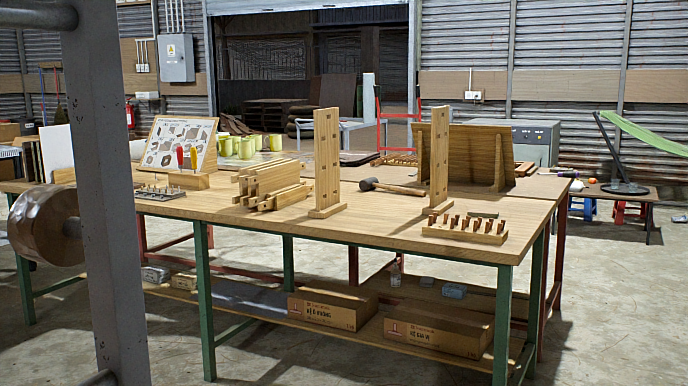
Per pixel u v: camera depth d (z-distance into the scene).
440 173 2.182
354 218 2.115
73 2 0.537
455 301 2.835
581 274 3.682
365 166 3.212
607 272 3.711
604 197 4.286
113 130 0.574
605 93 5.804
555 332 2.890
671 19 5.494
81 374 2.546
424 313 2.467
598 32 5.816
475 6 6.329
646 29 5.608
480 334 2.269
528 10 6.083
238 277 3.702
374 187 2.609
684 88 5.478
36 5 0.502
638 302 3.240
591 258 3.982
